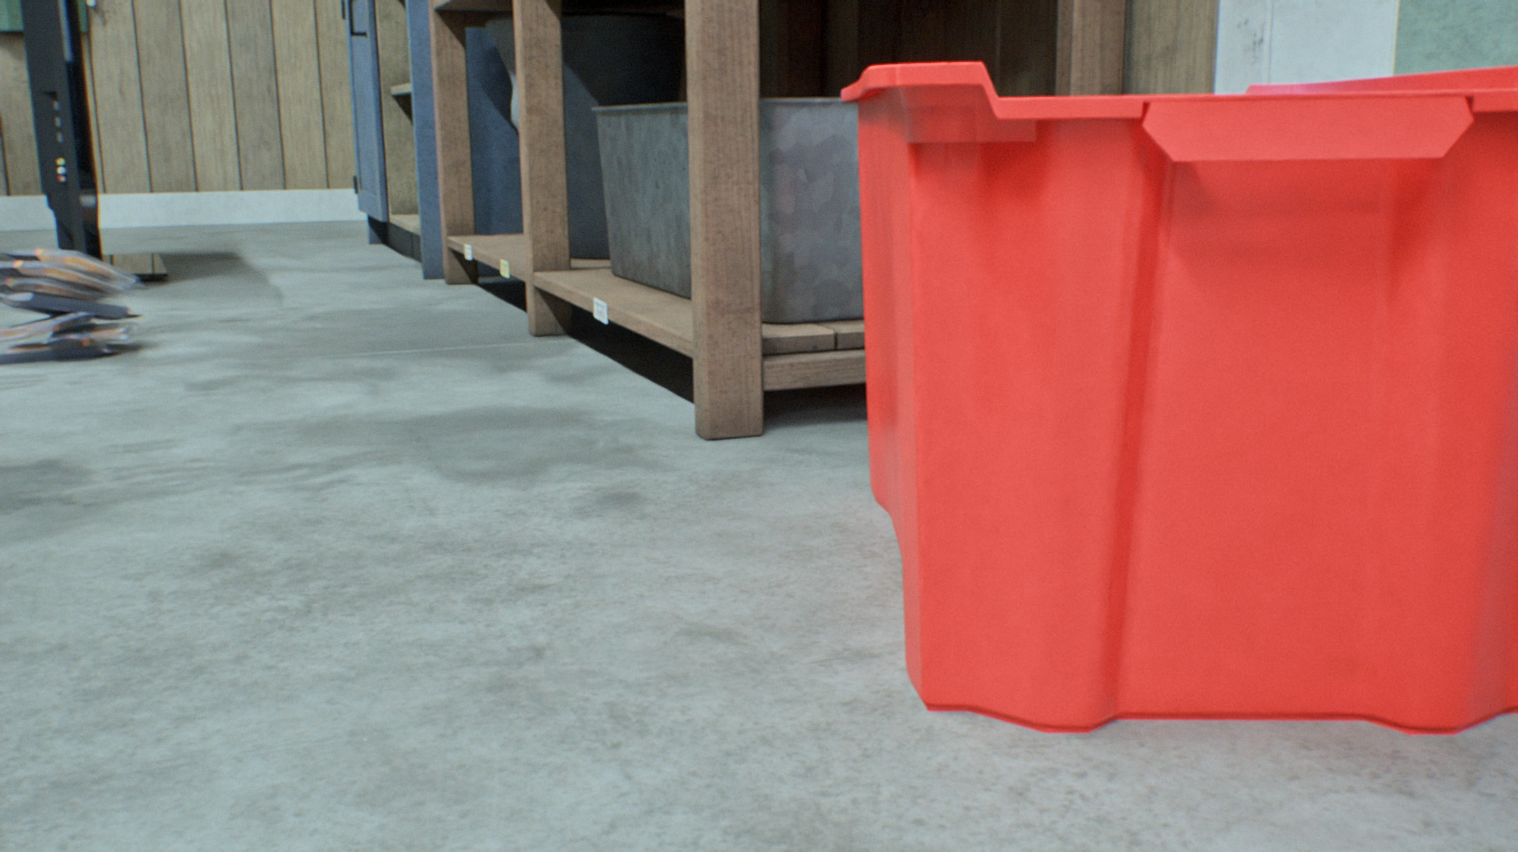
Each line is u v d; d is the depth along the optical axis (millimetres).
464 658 893
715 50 1418
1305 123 676
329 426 1594
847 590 1012
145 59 4804
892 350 975
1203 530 760
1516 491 750
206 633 944
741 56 1428
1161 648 776
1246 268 729
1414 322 720
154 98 4834
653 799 703
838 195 1592
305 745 771
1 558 1117
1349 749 750
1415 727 765
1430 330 717
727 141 1439
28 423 1632
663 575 1051
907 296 764
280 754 760
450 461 1419
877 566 1066
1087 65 1561
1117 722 786
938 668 795
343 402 1732
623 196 2044
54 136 2843
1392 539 750
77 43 2776
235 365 2014
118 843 668
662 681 852
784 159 1560
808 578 1040
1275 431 747
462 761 748
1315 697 780
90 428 1600
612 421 1600
